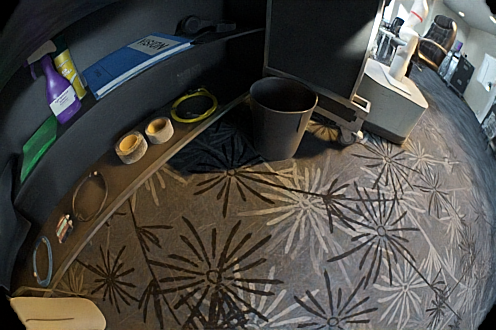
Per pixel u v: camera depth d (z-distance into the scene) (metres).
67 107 0.252
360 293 0.410
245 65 0.897
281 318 0.387
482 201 0.505
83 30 0.261
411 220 0.552
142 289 0.410
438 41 0.695
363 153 0.780
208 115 0.684
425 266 0.407
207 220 0.584
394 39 1.085
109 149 0.588
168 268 0.471
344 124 0.688
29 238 0.239
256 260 0.506
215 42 0.503
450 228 0.478
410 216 0.564
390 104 0.702
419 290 0.348
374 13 0.328
